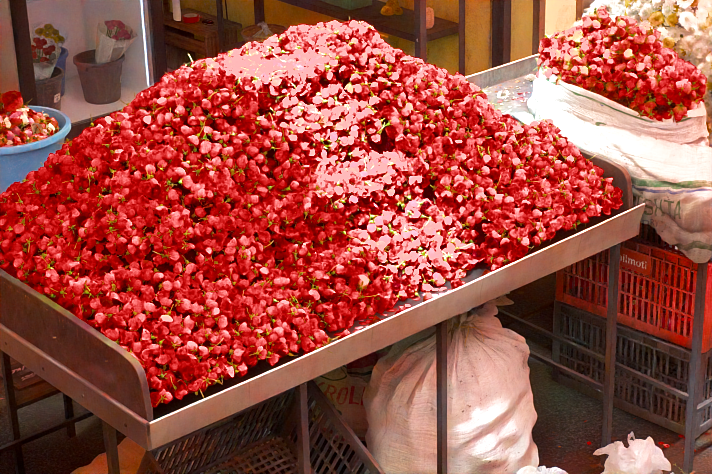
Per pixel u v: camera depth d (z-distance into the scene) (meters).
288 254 3.723
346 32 4.093
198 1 7.343
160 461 3.988
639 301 4.713
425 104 4.100
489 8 5.877
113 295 3.433
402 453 4.177
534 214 4.055
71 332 3.439
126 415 3.324
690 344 4.550
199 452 4.112
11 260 3.700
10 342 3.673
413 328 3.741
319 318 3.675
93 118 6.645
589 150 4.345
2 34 6.378
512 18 5.800
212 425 4.007
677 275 4.509
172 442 3.927
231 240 3.633
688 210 4.110
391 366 4.256
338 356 3.597
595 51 4.381
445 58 6.145
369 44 4.072
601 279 4.714
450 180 4.027
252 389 3.445
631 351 4.715
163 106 3.776
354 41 4.066
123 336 3.367
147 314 3.442
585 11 5.272
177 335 3.426
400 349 4.371
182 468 4.122
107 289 3.421
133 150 3.695
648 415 4.744
